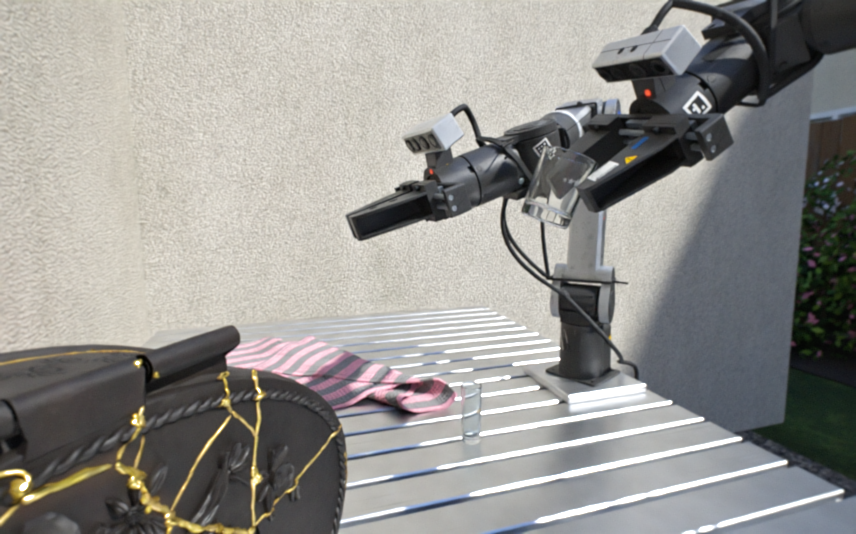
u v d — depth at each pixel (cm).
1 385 17.9
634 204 181.9
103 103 108.4
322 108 142.1
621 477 47.5
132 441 16.7
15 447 13.9
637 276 186.2
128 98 125.7
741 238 201.4
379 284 153.7
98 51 106.8
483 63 156.4
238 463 21.6
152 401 17.5
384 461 50.9
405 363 83.0
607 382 69.8
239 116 135.2
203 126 132.6
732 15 33.8
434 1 149.0
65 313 86.3
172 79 129.0
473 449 53.3
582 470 48.9
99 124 105.6
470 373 77.7
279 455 24.5
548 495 44.7
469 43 154.2
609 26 169.8
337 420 30.6
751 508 42.5
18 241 72.4
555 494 44.8
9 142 71.2
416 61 149.4
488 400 66.7
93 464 15.5
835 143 363.0
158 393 18.3
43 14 82.9
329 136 143.6
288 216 142.5
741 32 33.9
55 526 14.2
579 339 69.8
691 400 202.8
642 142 34.3
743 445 53.6
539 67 162.9
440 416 61.8
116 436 15.9
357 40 143.0
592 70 169.6
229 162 135.7
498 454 52.1
